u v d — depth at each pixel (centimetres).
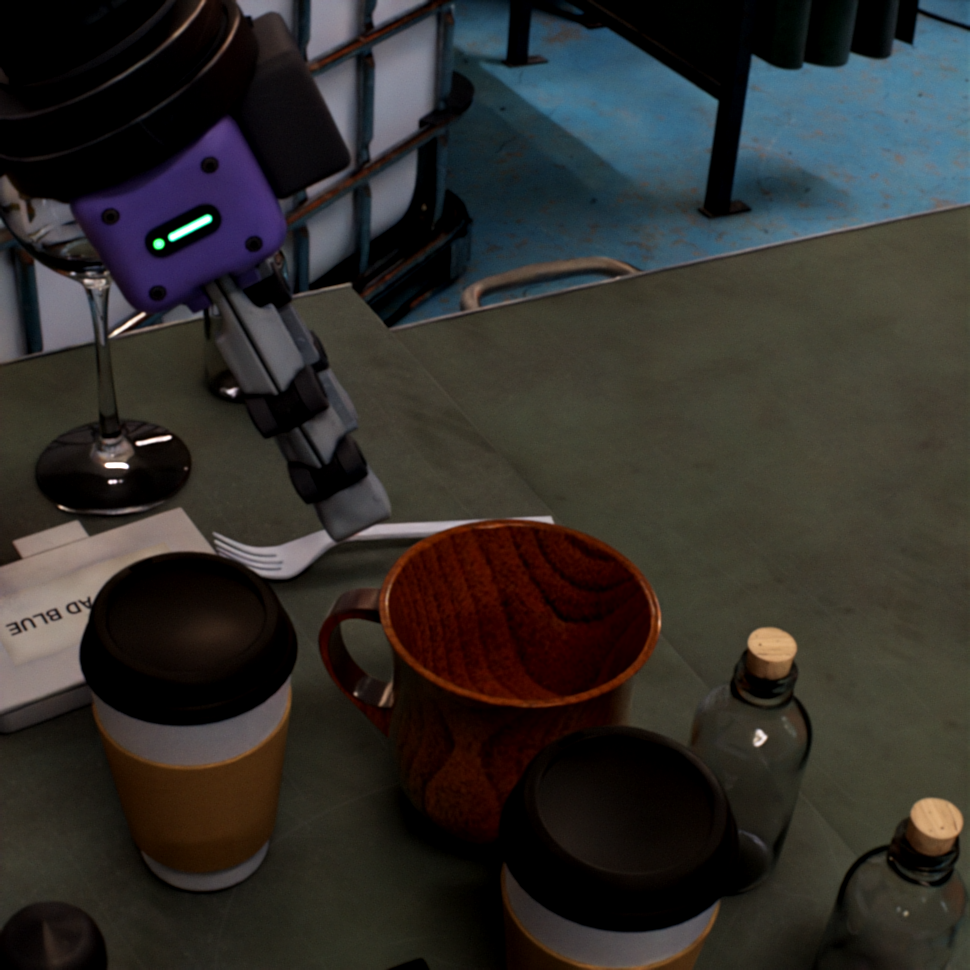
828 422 79.2
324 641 53.9
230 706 46.4
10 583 62.2
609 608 54.3
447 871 54.3
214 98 36.2
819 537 71.8
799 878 54.7
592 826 42.5
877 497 74.4
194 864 51.0
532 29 373.1
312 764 57.8
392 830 55.6
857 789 59.6
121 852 53.9
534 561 55.3
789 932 52.8
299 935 51.7
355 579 66.2
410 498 70.7
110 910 51.9
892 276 91.7
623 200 303.7
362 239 243.4
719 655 65.2
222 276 39.1
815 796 59.2
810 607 67.9
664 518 72.2
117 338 79.8
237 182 37.2
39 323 182.5
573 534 54.6
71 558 63.7
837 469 76.0
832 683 64.2
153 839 50.6
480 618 56.4
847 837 57.6
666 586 68.5
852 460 76.7
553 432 77.1
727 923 53.0
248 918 52.1
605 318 85.8
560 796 43.2
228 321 39.9
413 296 266.8
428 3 233.1
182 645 47.2
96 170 35.9
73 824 54.7
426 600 54.4
